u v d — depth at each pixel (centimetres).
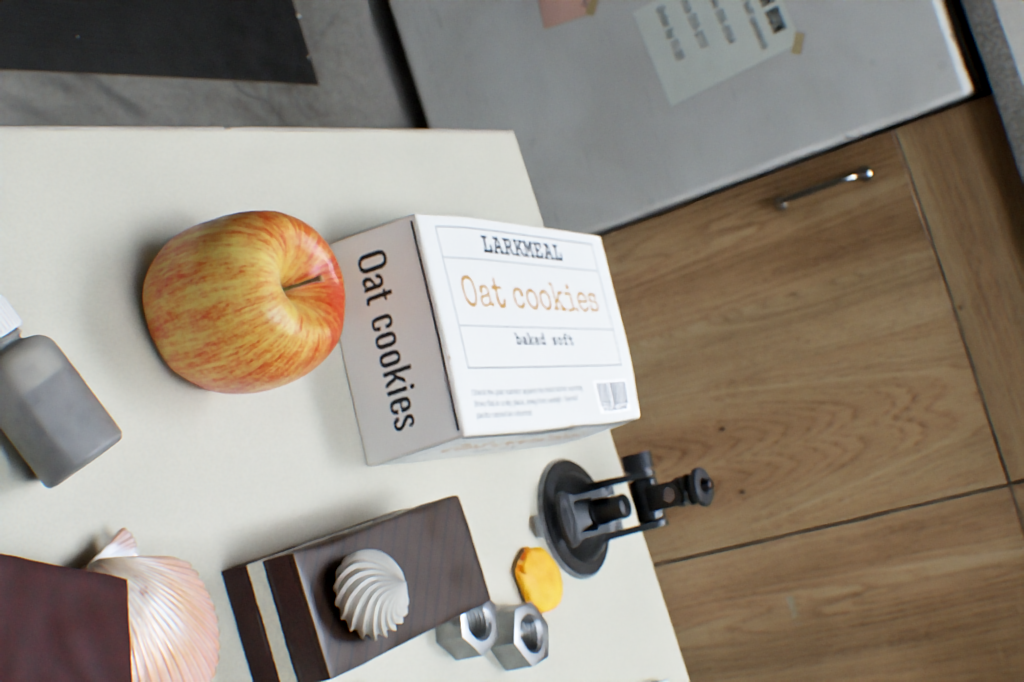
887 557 188.4
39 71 152.9
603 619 77.5
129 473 51.4
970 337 179.0
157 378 54.0
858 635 191.9
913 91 174.7
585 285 74.2
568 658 73.2
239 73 183.5
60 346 50.3
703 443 200.3
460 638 63.4
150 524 51.5
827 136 181.2
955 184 177.4
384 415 63.0
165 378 54.4
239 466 56.5
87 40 160.4
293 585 51.9
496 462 72.9
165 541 51.9
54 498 48.1
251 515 56.3
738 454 197.7
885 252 183.3
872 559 189.5
